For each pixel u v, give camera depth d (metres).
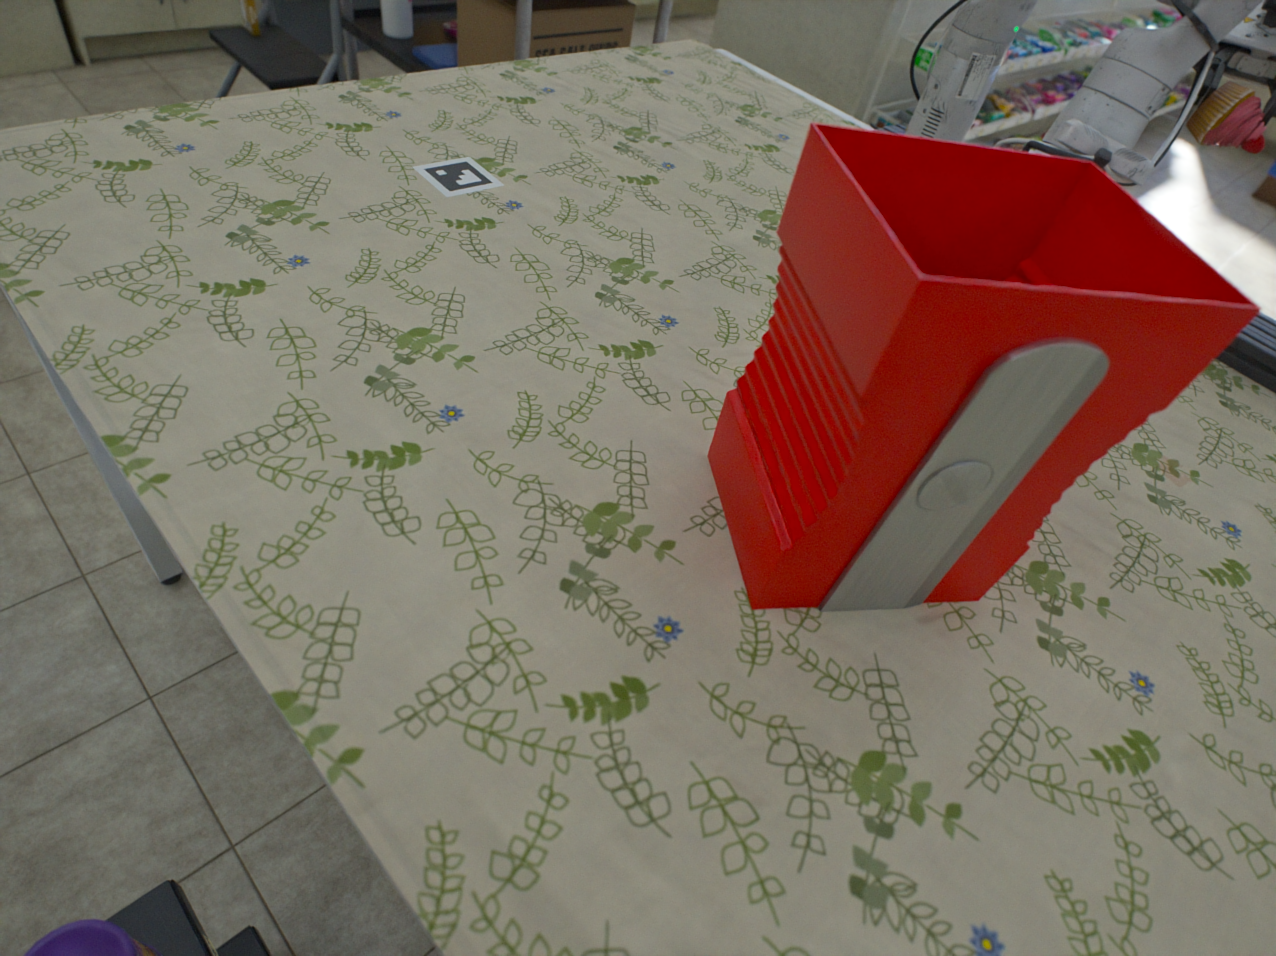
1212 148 4.649
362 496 0.583
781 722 0.519
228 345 0.669
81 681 1.253
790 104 1.347
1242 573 0.712
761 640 0.561
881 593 0.580
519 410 0.680
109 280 0.699
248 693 1.292
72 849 1.090
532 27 1.685
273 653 0.485
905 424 0.434
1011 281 0.576
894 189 0.506
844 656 0.565
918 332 0.379
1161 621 0.649
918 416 0.430
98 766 1.171
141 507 1.245
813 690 0.540
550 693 0.502
